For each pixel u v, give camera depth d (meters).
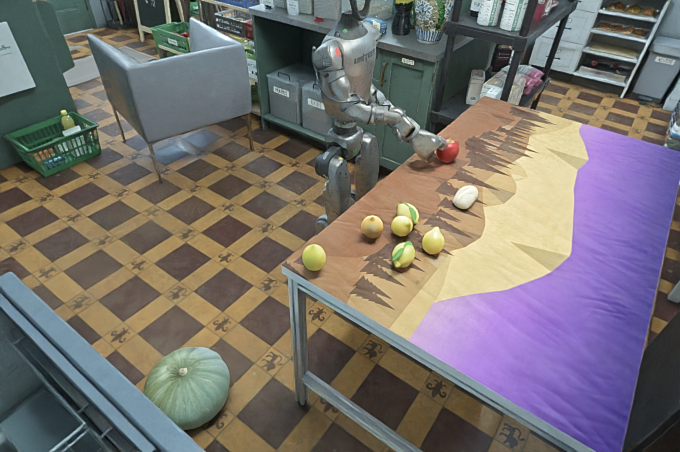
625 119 3.585
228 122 3.309
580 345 0.974
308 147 3.064
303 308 1.252
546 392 0.884
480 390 0.906
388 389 1.679
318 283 1.089
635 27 3.839
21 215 2.395
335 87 1.379
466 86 2.575
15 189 2.574
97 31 4.855
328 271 1.122
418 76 2.261
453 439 1.541
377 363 1.764
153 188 2.628
